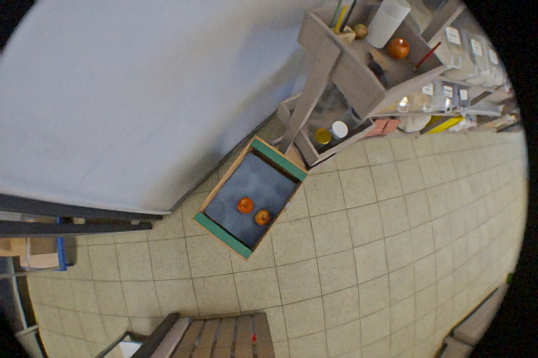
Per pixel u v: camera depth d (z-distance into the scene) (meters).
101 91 0.351
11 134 0.218
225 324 1.110
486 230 1.332
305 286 1.275
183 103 0.623
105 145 0.477
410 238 1.336
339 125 0.812
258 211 0.911
